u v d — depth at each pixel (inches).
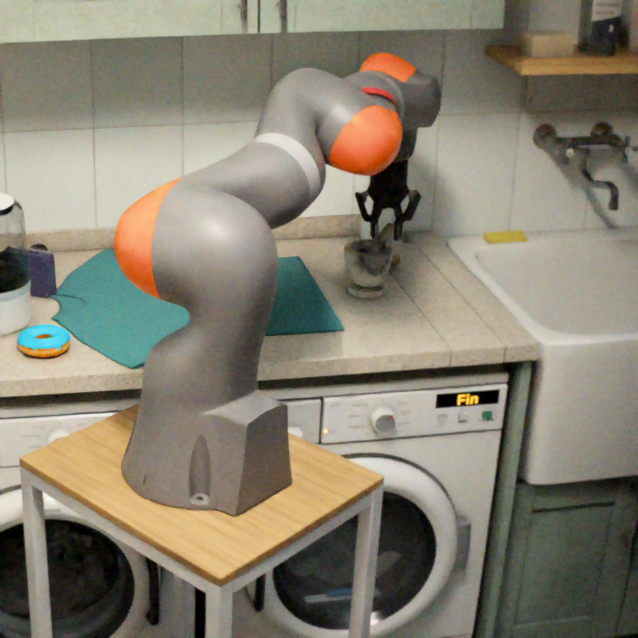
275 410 67.49
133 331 91.32
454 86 106.22
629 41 103.08
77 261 105.35
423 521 93.51
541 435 93.58
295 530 66.45
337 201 109.22
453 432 91.66
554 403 92.28
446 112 107.07
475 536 95.96
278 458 69.02
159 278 65.74
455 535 93.66
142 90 103.47
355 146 75.45
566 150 103.86
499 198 110.81
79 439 76.34
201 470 68.78
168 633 96.27
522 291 111.22
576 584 101.76
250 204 70.17
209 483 68.62
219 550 64.87
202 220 64.32
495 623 101.93
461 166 109.20
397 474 90.84
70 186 106.04
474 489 94.16
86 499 69.98
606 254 110.97
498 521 95.57
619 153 110.37
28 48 101.06
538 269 110.69
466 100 106.84
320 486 70.60
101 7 87.52
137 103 103.86
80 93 103.00
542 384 91.88
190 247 64.16
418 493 91.43
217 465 68.03
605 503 98.73
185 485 68.45
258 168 69.80
